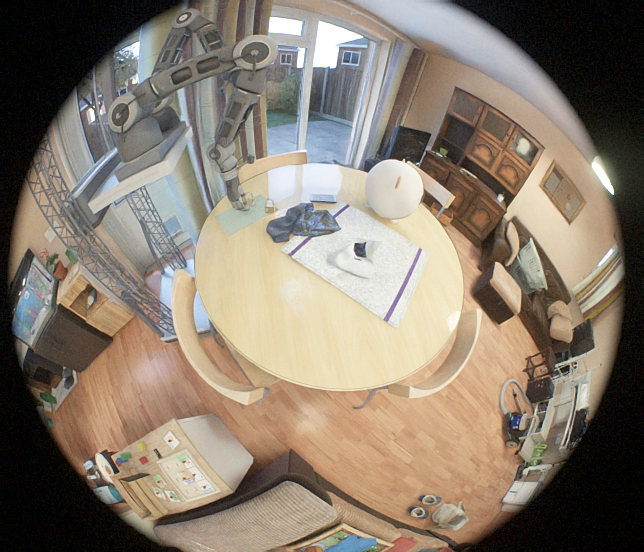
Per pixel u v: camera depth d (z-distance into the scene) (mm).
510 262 1444
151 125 269
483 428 890
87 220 273
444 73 1086
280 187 902
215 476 406
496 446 744
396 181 625
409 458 837
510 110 781
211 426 741
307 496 336
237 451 729
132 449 336
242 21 255
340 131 3819
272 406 1011
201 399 953
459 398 1072
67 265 522
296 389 1088
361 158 2298
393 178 626
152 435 428
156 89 168
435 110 1646
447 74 1069
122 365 904
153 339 1089
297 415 998
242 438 866
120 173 274
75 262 542
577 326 820
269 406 1009
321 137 3370
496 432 835
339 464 829
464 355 530
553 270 1224
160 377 958
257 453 824
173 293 514
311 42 729
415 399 1085
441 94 1389
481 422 927
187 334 509
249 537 172
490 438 815
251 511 268
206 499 317
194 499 291
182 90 488
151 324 807
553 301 1240
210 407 938
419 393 427
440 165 1860
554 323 1044
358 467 817
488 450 745
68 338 492
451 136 1741
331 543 234
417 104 1768
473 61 542
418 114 1881
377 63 1163
